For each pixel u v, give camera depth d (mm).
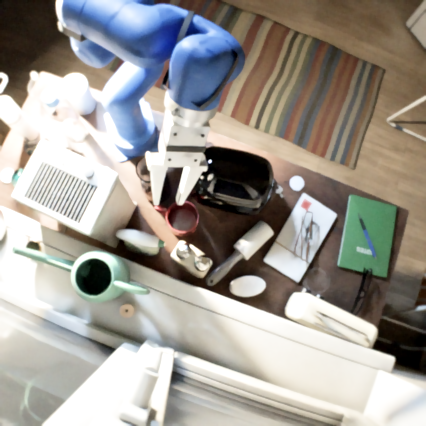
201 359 804
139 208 1022
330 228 1037
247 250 964
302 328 827
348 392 803
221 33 504
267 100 2029
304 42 2109
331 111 2037
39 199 724
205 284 993
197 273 898
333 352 819
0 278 815
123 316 781
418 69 2133
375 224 1033
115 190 756
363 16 2184
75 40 585
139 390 352
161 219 1019
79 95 954
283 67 2074
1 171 1023
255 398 693
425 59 2152
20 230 837
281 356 813
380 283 1014
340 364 815
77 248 837
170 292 829
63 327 746
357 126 2024
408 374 1044
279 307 990
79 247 837
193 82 471
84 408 366
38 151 741
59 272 825
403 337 1828
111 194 744
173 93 499
